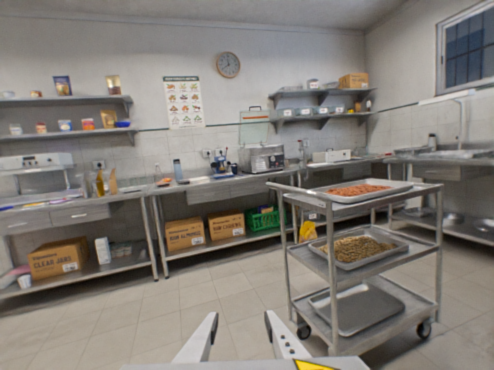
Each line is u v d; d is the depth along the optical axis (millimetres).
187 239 2389
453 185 2585
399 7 2869
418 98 2808
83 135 2408
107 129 2287
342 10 2818
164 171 2760
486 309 1460
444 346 1242
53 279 2010
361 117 3479
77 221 1938
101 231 2623
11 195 2323
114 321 1719
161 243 2183
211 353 1353
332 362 60
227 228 2531
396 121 3118
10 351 1534
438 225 1173
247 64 2927
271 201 3167
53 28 2295
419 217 2530
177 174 2477
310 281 1956
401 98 3008
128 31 2493
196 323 1608
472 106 2327
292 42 3079
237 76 2905
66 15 2316
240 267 2318
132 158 2639
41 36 2274
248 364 60
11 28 2199
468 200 2472
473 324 1360
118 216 2660
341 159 2918
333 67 3310
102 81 2470
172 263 2565
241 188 2351
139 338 1527
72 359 1416
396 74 3026
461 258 2058
